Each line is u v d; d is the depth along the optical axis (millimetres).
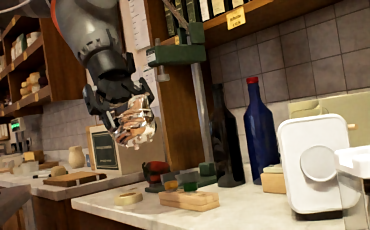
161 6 1517
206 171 1223
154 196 1107
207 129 1239
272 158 1029
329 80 1184
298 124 680
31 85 3212
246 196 933
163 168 1322
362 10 1078
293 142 678
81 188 1580
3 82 4053
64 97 2597
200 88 1239
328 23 1165
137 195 1061
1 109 3839
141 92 876
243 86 1479
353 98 1001
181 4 1402
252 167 1052
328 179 646
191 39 1216
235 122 1087
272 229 658
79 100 2831
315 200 660
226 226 715
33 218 1684
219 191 1040
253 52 1419
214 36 1372
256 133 1024
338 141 665
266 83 1386
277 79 1344
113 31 864
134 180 1710
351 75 1126
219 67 1576
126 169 1710
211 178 1178
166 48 1164
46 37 2569
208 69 1614
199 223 762
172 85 1511
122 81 836
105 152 1804
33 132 3912
